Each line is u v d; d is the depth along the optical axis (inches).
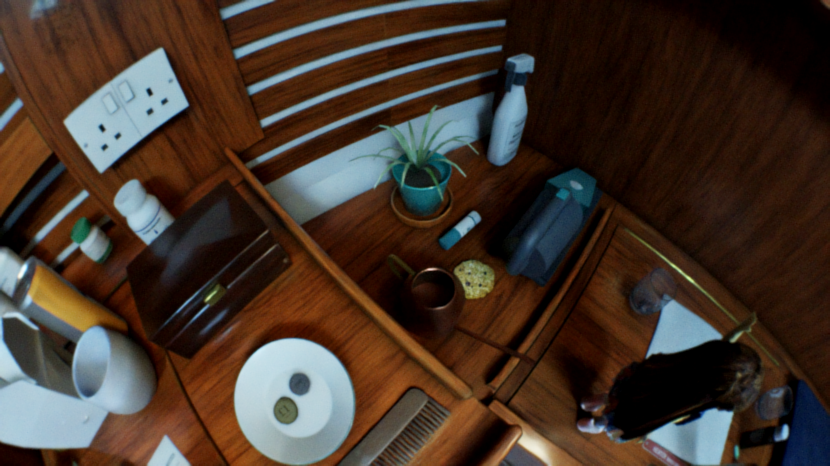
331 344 10.18
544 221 15.79
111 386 5.87
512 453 19.74
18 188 5.31
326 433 7.95
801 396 9.68
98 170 8.76
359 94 19.67
